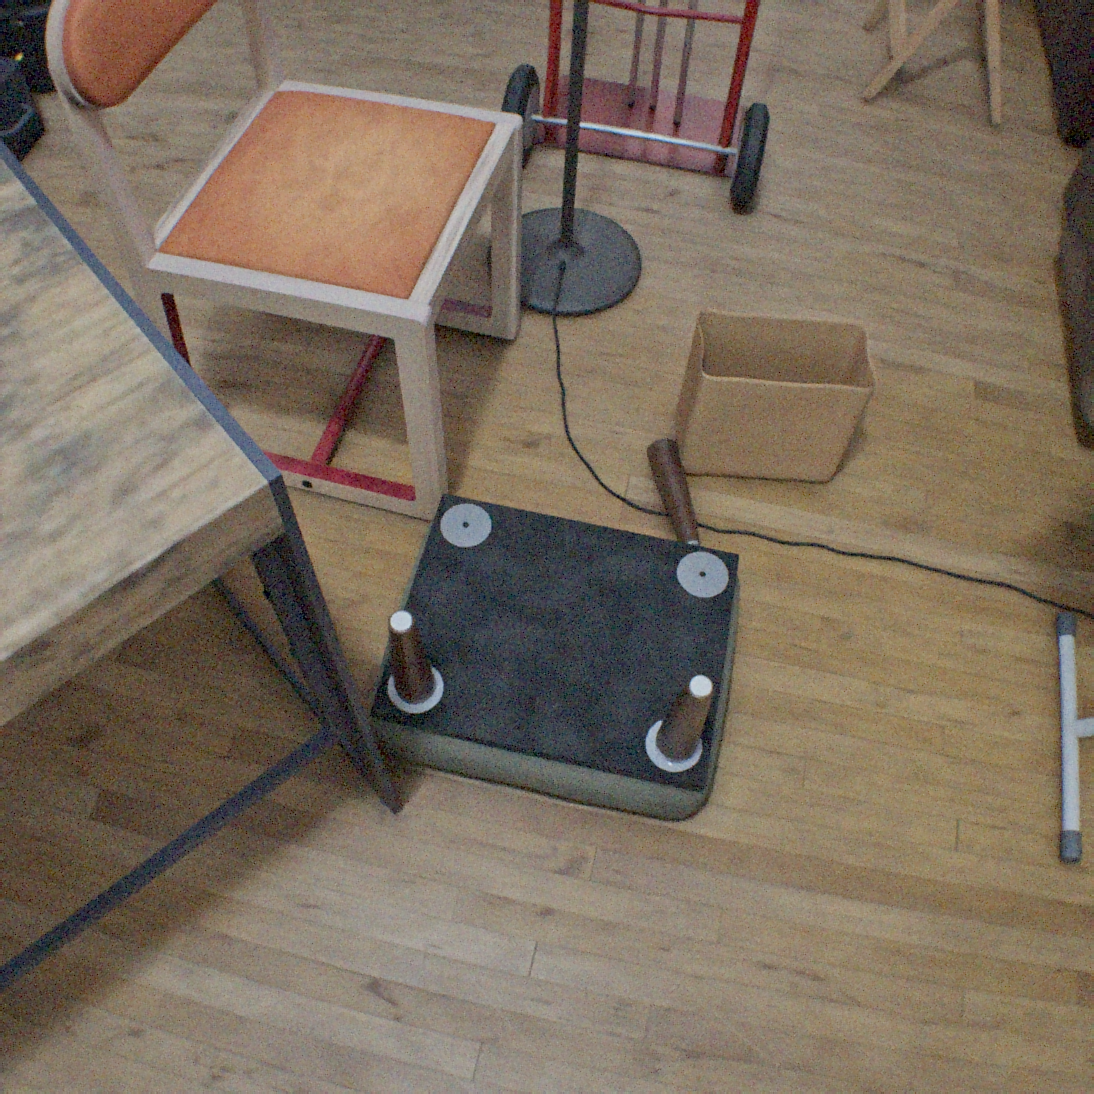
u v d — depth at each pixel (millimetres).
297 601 772
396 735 1189
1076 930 1164
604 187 1876
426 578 1264
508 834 1226
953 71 2168
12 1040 1064
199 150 1923
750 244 1802
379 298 1103
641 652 1217
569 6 2242
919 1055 1087
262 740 1281
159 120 1980
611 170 1904
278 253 1120
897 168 1949
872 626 1391
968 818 1244
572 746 1152
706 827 1236
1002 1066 1078
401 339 1122
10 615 531
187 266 1128
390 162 1205
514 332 1631
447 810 1240
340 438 1542
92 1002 1095
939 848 1223
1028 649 1376
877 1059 1086
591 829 1232
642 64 2113
